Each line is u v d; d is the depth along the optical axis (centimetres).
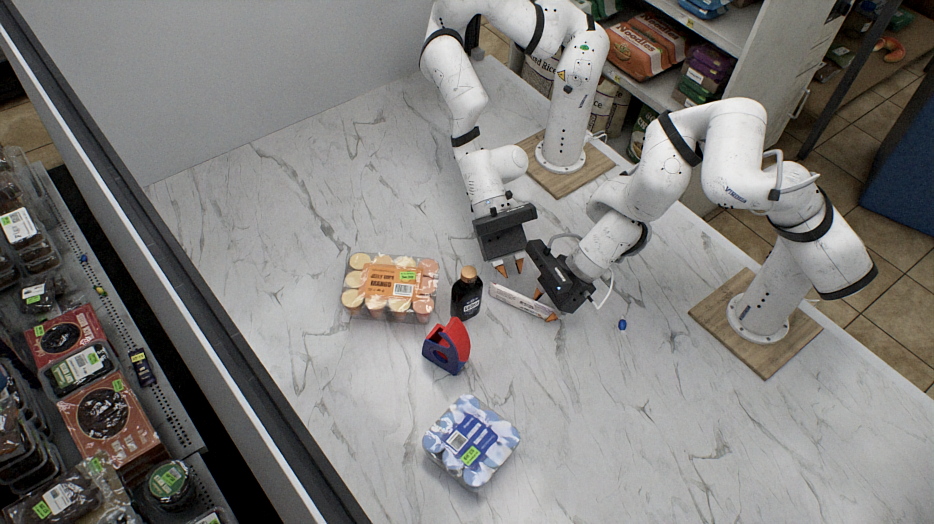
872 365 139.2
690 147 111.0
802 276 125.8
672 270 151.6
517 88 188.4
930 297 249.8
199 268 144.5
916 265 259.1
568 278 126.4
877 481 123.9
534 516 116.5
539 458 122.9
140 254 77.4
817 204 107.9
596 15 250.3
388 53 179.2
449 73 140.3
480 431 119.6
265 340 134.7
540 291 140.1
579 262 131.4
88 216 249.8
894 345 235.8
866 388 135.8
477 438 118.8
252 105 162.2
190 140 157.5
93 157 80.5
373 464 120.5
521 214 131.8
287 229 152.5
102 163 80.0
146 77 140.6
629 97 259.2
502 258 140.8
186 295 69.3
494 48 329.6
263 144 168.9
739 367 137.1
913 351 234.7
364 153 169.0
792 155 293.9
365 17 166.6
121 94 139.5
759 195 99.4
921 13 331.4
